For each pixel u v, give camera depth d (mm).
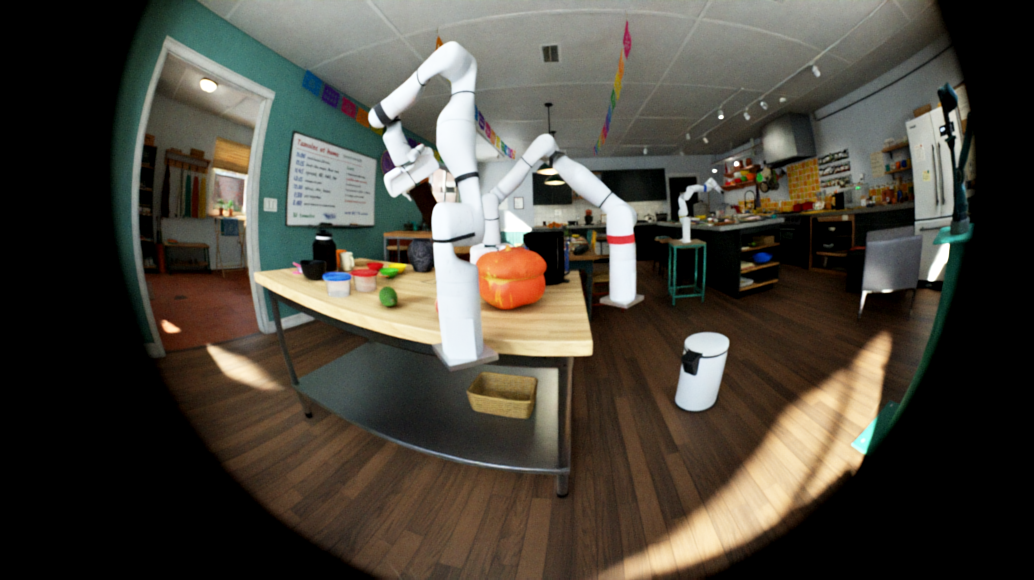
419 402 919
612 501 480
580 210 6978
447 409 906
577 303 905
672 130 4706
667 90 3075
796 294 2079
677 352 1723
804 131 3189
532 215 7080
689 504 342
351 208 2864
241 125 2801
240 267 2445
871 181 1805
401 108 729
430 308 813
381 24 1699
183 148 1419
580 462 758
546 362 647
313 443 487
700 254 3730
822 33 1327
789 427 491
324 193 2406
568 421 606
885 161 1496
